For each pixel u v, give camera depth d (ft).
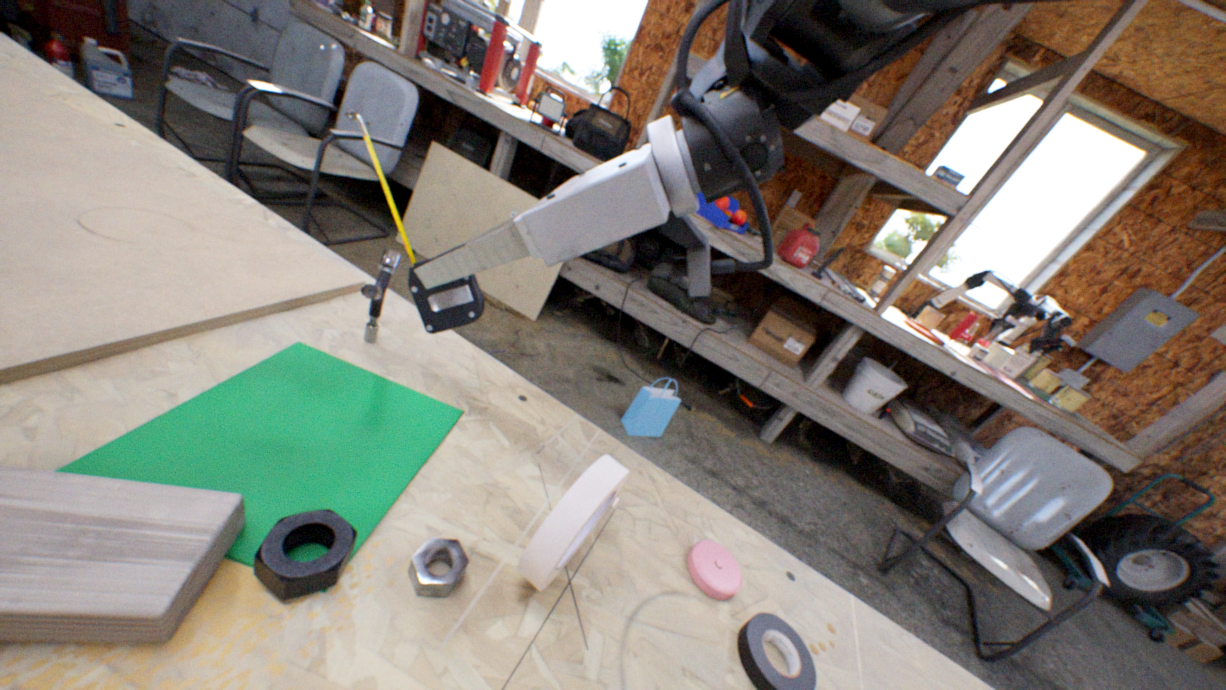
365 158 8.082
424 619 0.826
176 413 0.926
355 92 7.884
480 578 0.935
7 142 1.357
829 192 9.655
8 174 1.246
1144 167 8.309
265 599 0.746
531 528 1.092
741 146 0.819
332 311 1.437
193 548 0.669
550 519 0.827
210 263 1.311
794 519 7.053
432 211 8.648
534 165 11.333
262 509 0.847
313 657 0.712
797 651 1.079
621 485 1.034
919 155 8.945
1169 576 9.055
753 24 0.730
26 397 0.838
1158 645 9.069
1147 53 6.715
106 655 0.617
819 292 7.309
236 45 12.328
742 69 0.803
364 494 0.961
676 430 7.692
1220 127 7.466
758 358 8.181
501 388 1.495
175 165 1.745
